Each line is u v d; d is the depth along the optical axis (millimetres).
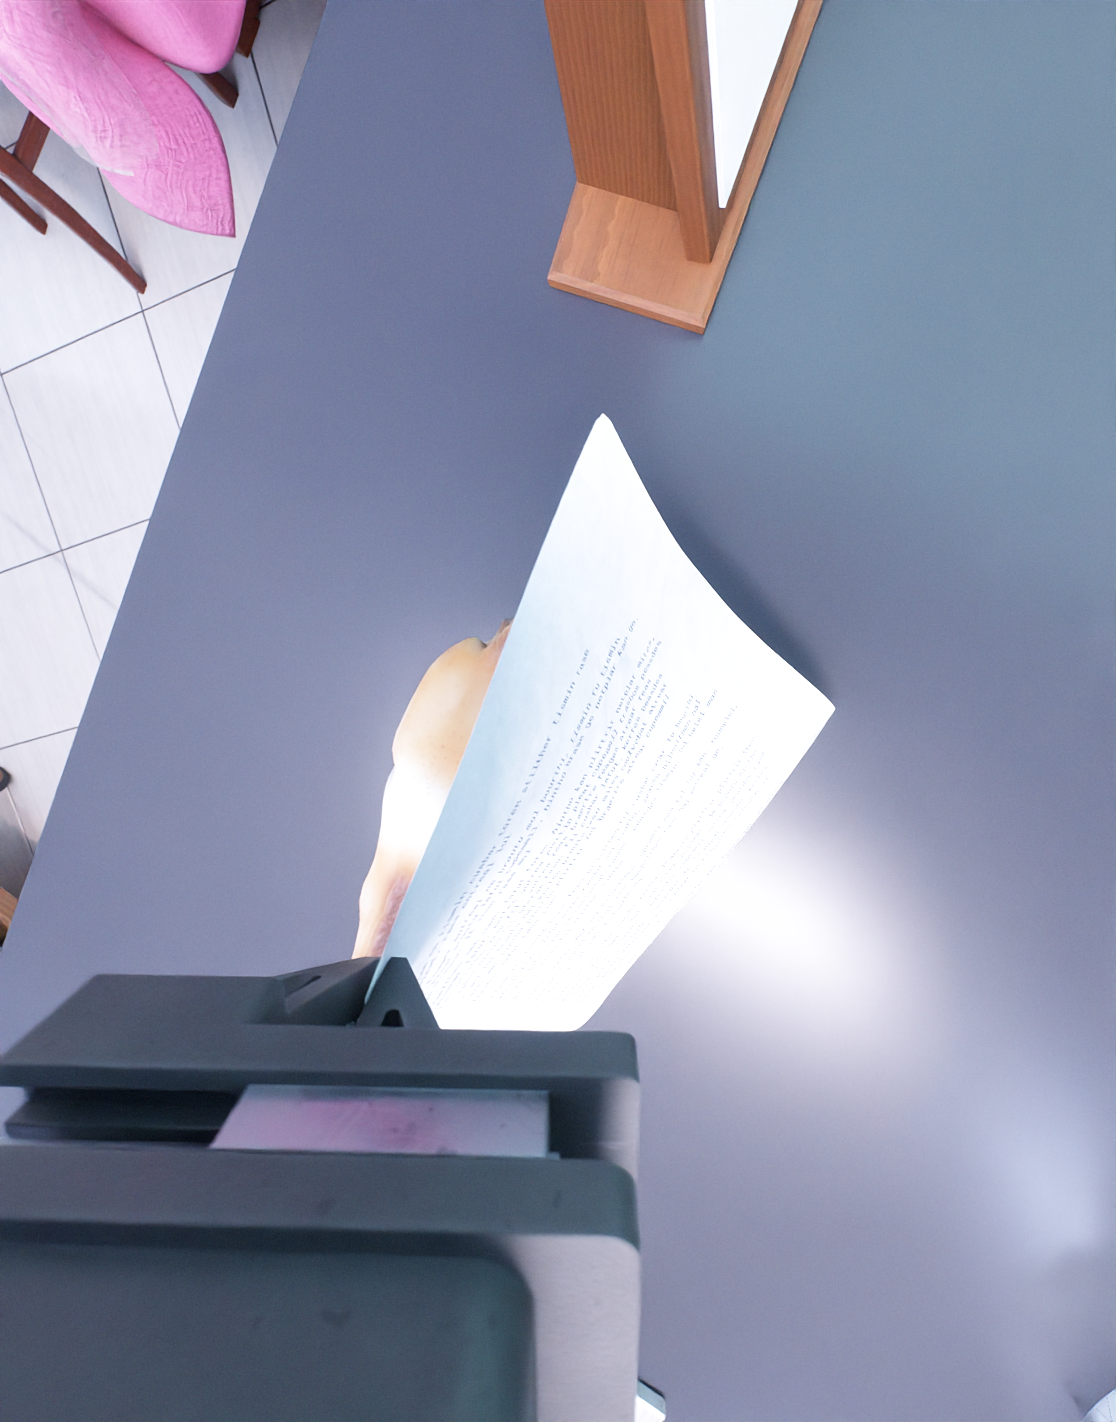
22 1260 56
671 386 280
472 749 128
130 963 390
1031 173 244
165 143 583
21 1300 53
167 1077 73
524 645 138
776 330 268
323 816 348
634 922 260
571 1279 56
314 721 339
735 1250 346
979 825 286
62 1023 79
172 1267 55
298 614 331
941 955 299
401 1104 70
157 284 1220
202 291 1206
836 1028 314
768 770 259
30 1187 59
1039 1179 308
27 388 1308
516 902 196
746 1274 347
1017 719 276
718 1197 342
